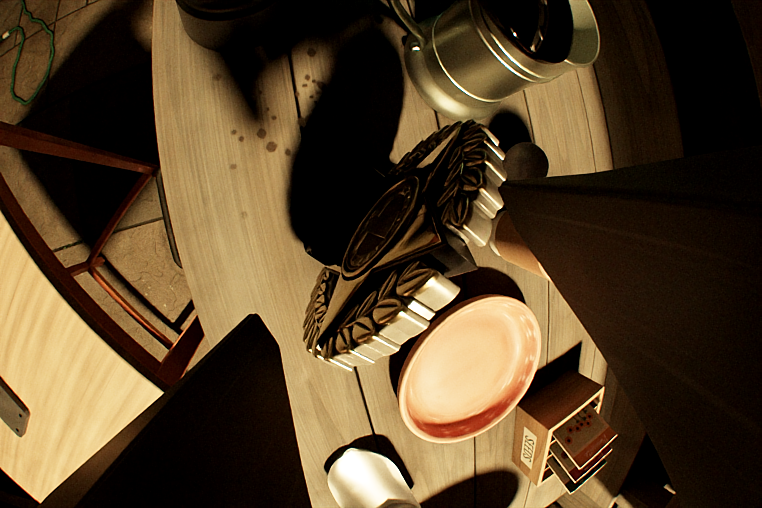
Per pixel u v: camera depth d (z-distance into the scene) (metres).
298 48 0.204
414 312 0.089
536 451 0.268
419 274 0.091
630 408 0.314
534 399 0.301
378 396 0.250
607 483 0.333
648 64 0.222
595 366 0.354
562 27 0.104
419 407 0.253
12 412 0.137
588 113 0.299
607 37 0.260
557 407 0.274
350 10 0.211
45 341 0.168
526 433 0.286
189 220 0.195
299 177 0.215
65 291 0.184
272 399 0.061
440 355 0.253
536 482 0.266
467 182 0.098
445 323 0.229
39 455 0.152
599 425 0.250
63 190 0.765
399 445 0.263
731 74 0.159
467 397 0.268
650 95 0.235
